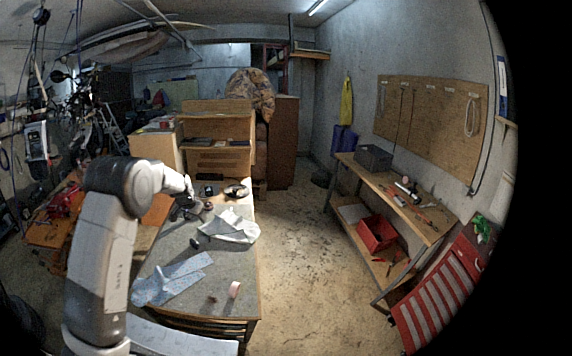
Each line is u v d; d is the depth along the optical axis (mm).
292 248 1529
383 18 1153
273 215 2080
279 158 2451
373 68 1565
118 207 192
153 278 529
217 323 490
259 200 2399
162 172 354
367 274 970
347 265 1159
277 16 2658
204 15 2632
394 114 1295
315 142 3536
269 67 5607
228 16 2737
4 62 827
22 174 1406
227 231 830
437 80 673
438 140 722
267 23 3071
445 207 542
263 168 2228
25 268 498
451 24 328
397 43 1073
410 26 817
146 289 466
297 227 1824
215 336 625
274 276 1225
